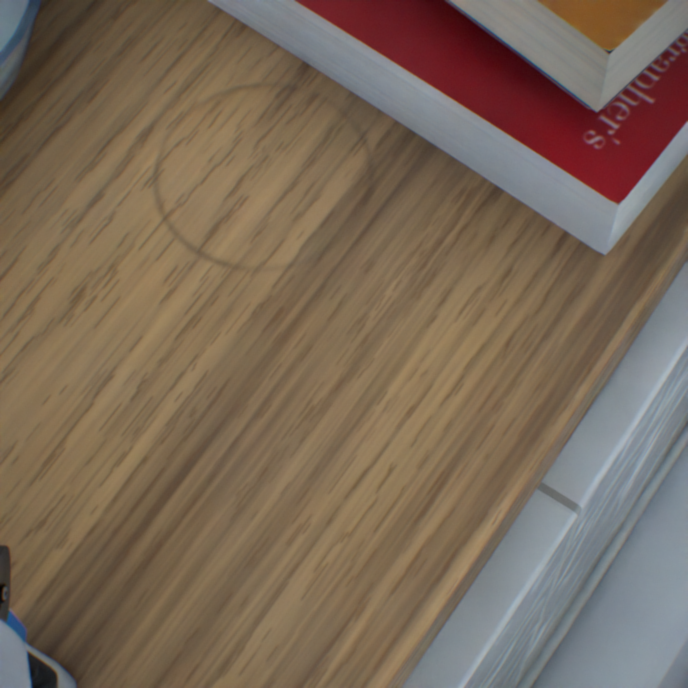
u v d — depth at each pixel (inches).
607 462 18.26
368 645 16.16
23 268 18.09
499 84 17.63
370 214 18.29
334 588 16.42
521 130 17.37
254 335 17.67
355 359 17.52
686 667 28.26
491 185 18.43
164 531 16.72
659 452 26.17
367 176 18.51
